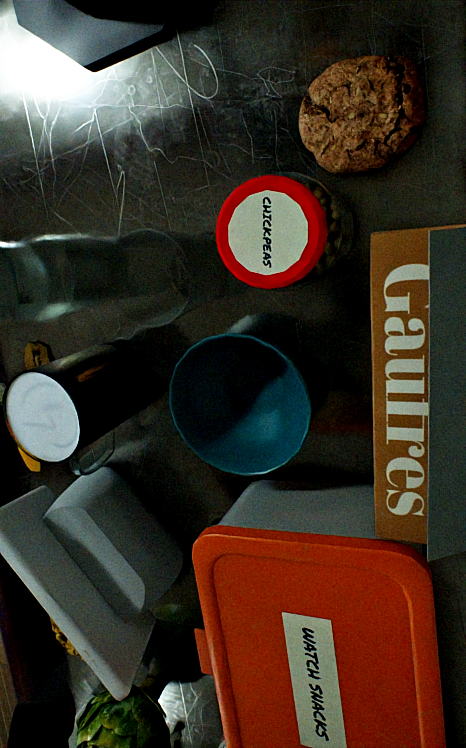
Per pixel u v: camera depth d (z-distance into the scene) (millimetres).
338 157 355
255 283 300
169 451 497
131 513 489
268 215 287
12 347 555
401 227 363
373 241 278
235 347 423
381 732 340
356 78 337
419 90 328
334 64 346
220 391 448
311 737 366
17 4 443
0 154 501
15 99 478
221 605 373
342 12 347
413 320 278
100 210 467
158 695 569
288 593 345
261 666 370
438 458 274
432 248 249
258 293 421
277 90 377
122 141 441
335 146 353
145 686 569
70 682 652
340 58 354
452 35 324
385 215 366
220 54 388
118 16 406
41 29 439
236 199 293
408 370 285
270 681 370
